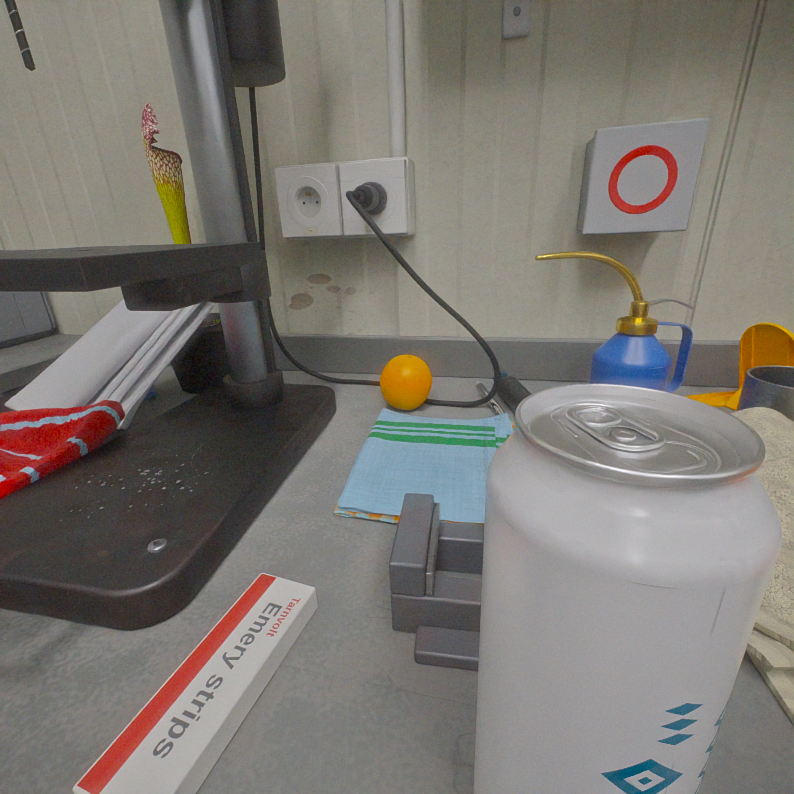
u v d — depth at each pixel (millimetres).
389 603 272
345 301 675
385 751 197
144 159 667
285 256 671
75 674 239
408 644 245
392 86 540
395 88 539
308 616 261
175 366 625
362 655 240
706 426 115
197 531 298
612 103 513
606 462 99
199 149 410
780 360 483
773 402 385
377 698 219
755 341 504
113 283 226
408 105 560
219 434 439
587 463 91
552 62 512
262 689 223
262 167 631
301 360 710
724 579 86
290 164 620
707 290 559
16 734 212
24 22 635
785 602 236
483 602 132
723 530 87
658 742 103
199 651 229
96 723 215
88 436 410
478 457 409
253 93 516
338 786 186
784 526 288
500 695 127
